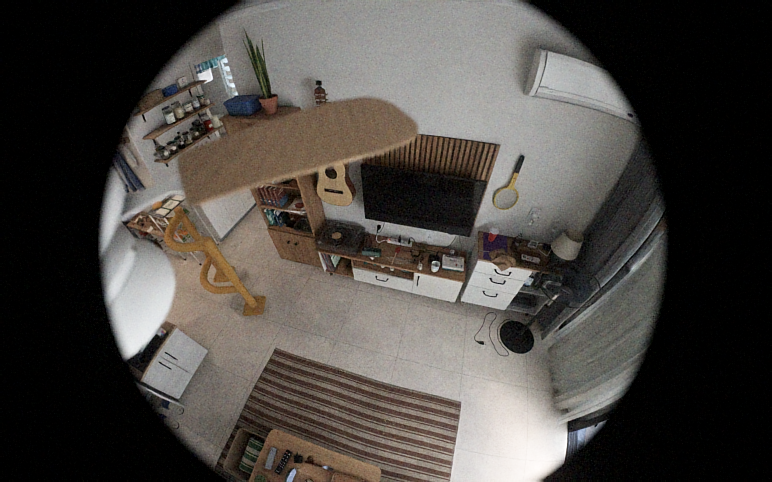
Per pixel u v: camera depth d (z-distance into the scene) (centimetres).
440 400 202.3
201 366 219.3
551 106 140.6
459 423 189.9
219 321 253.2
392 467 169.0
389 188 199.7
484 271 215.2
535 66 119.1
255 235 343.7
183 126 271.9
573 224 194.7
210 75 371.9
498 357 226.7
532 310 245.8
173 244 188.9
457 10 118.9
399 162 198.9
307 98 180.4
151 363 161.8
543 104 141.3
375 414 195.7
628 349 128.5
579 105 129.9
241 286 234.7
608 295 167.8
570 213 188.6
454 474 164.3
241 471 156.5
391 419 193.0
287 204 247.3
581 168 161.2
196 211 286.3
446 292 247.1
